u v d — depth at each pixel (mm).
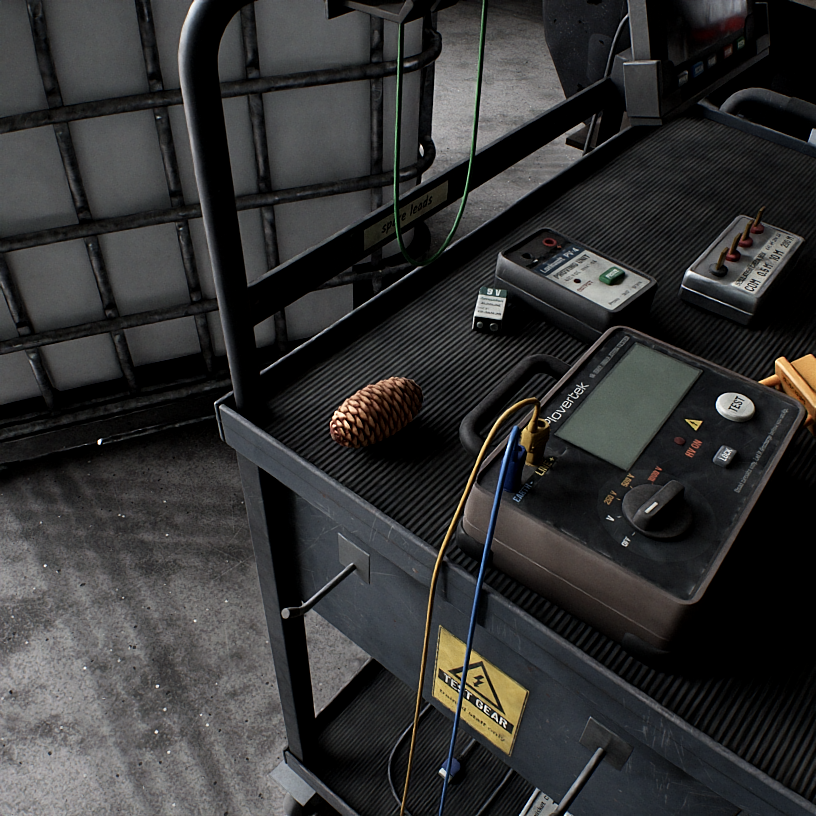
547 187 897
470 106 3037
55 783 1239
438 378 679
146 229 1467
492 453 527
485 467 518
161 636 1434
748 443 544
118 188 1396
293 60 1362
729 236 791
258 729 1320
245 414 632
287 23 1316
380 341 712
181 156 1401
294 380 672
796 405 572
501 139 744
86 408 1675
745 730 468
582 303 693
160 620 1457
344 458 611
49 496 1650
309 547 723
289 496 691
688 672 495
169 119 1350
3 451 1733
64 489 1664
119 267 1498
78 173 1332
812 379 635
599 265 732
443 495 588
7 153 1282
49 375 1607
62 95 1256
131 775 1257
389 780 1082
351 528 592
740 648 507
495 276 755
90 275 1486
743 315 734
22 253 1407
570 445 537
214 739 1306
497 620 525
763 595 536
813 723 471
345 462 608
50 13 1165
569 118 827
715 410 566
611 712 495
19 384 1589
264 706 1349
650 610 465
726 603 531
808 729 468
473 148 628
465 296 764
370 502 581
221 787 1251
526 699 609
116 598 1486
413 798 1071
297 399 655
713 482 518
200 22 432
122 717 1325
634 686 473
